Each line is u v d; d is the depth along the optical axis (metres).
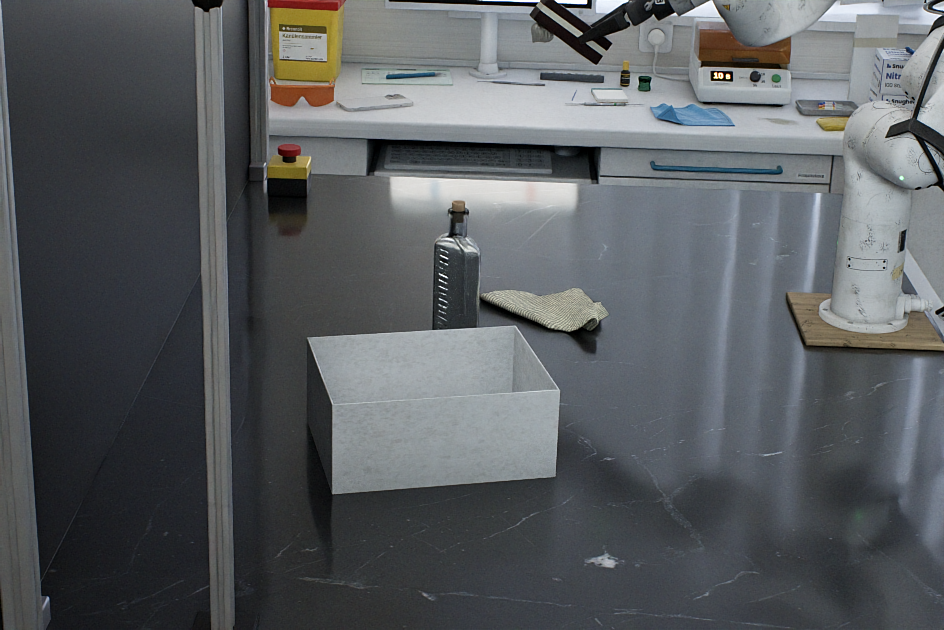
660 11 2.542
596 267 2.664
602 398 2.199
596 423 2.127
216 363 1.534
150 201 2.197
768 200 3.021
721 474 2.006
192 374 2.229
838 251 2.432
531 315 2.436
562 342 2.372
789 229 2.871
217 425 1.556
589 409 2.166
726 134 3.660
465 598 1.726
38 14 1.640
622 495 1.948
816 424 2.145
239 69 2.886
